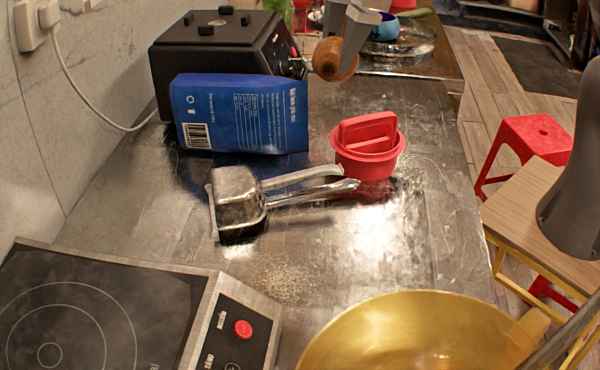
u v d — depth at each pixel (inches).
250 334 19.39
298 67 39.57
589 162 32.41
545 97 109.10
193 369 16.87
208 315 18.88
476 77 116.17
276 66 35.02
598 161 31.86
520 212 40.04
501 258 56.20
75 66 29.57
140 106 41.27
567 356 46.90
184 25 36.13
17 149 23.91
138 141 36.42
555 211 36.45
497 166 85.64
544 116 66.65
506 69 121.34
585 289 32.40
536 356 10.36
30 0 20.73
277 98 31.33
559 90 112.58
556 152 58.97
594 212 33.12
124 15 35.71
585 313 9.49
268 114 31.94
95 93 32.94
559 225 35.91
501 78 116.46
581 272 33.89
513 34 145.54
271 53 34.66
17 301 18.47
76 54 29.44
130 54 37.96
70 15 27.66
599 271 33.70
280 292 24.78
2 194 22.63
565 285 34.07
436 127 37.61
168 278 20.13
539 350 10.38
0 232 22.45
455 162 33.82
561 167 85.44
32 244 21.71
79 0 28.38
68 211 30.44
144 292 19.47
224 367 17.61
